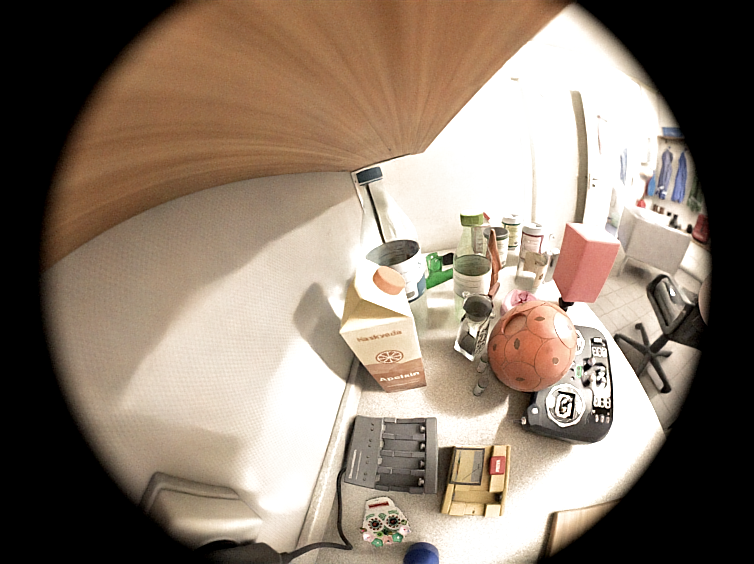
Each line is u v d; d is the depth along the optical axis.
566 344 0.089
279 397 0.118
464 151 0.394
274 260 0.153
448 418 0.167
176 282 0.063
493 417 0.141
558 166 0.863
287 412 0.119
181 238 0.067
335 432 0.161
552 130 0.694
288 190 0.180
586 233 0.126
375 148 0.208
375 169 0.179
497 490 0.051
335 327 0.240
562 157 0.793
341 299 0.272
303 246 0.200
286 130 0.071
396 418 0.177
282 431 0.104
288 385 0.133
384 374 0.186
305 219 0.210
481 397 0.174
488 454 0.096
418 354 0.163
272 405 0.108
